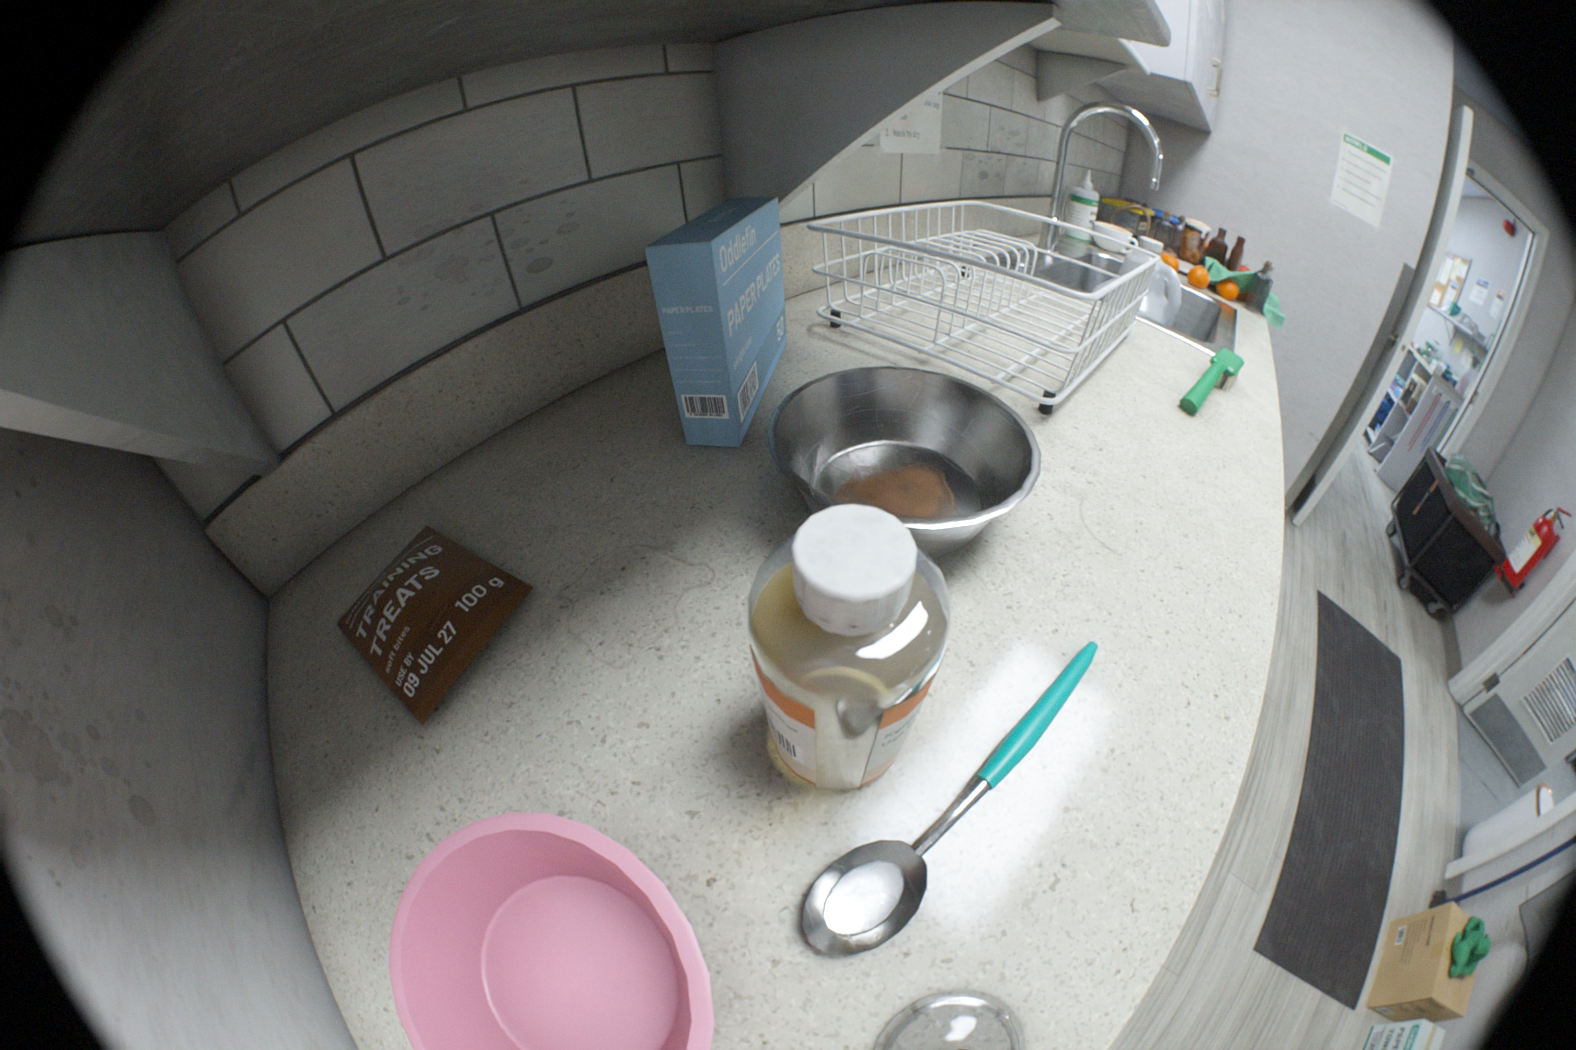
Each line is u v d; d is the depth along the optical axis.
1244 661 0.218
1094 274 0.913
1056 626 0.250
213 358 0.170
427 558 0.283
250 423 0.218
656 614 0.270
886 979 0.145
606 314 0.431
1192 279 0.785
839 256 0.603
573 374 0.443
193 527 0.202
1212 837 0.158
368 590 0.275
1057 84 0.616
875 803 0.196
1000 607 0.261
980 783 0.184
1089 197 0.853
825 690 0.120
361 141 0.179
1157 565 0.273
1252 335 0.615
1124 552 0.282
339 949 0.127
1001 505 0.235
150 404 0.092
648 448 0.376
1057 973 0.135
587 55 0.252
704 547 0.302
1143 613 0.250
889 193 0.602
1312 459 1.222
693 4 0.186
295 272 0.201
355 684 0.237
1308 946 0.507
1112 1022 0.114
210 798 0.119
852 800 0.198
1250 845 0.762
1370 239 0.601
